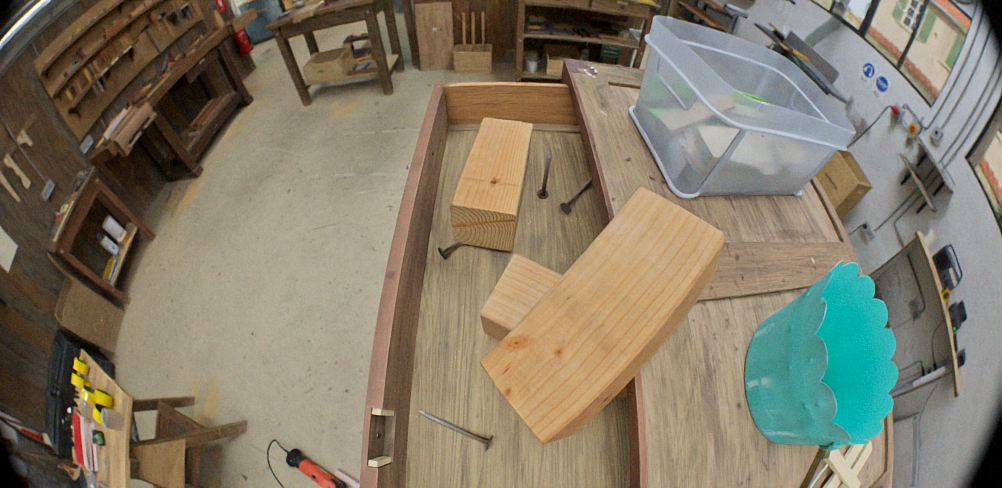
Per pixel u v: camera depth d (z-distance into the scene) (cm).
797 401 15.7
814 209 37.6
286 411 99.3
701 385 24.8
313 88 234.1
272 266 137.2
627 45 178.4
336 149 184.1
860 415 12.5
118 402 32.8
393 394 29.7
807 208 37.7
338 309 126.4
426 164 45.9
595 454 31.1
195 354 106.3
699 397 23.4
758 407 21.0
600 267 23.3
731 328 27.8
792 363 17.6
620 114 46.3
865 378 14.8
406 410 33.5
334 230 149.4
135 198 143.3
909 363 56.8
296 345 116.0
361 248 143.7
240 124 214.3
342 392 106.6
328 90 229.0
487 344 39.6
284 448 86.9
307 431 95.8
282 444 90.9
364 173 171.1
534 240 48.2
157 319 112.9
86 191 74.9
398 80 229.3
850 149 126.8
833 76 114.1
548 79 226.7
